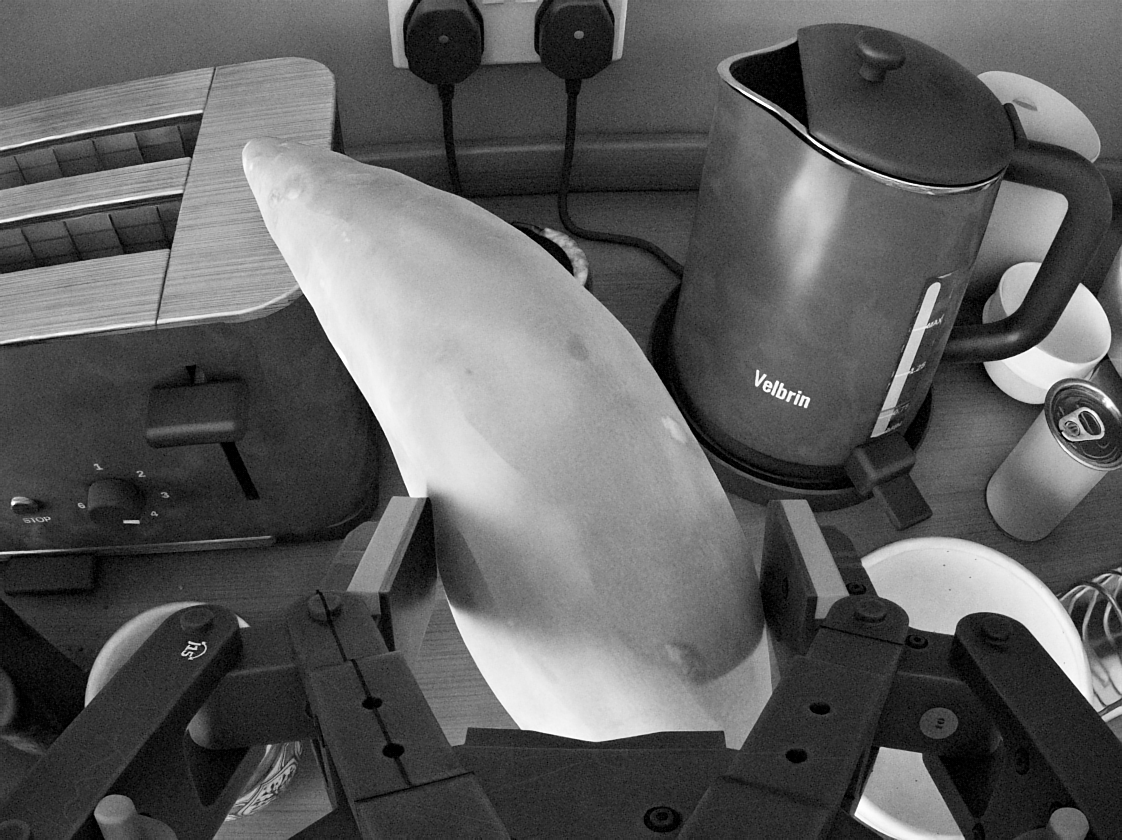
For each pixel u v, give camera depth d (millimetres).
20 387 328
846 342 405
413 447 167
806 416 447
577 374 159
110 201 349
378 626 133
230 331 321
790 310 406
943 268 372
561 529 148
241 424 329
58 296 318
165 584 460
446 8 478
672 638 144
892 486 460
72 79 532
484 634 160
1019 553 484
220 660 117
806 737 91
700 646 146
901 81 356
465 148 595
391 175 200
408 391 166
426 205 189
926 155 332
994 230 533
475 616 161
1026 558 482
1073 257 403
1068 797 83
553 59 515
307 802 400
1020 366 507
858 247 365
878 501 460
